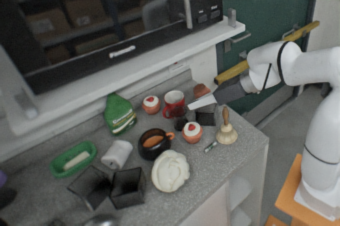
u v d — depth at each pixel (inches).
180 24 23.57
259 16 58.20
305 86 96.59
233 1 49.78
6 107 17.01
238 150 34.56
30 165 32.40
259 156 39.42
